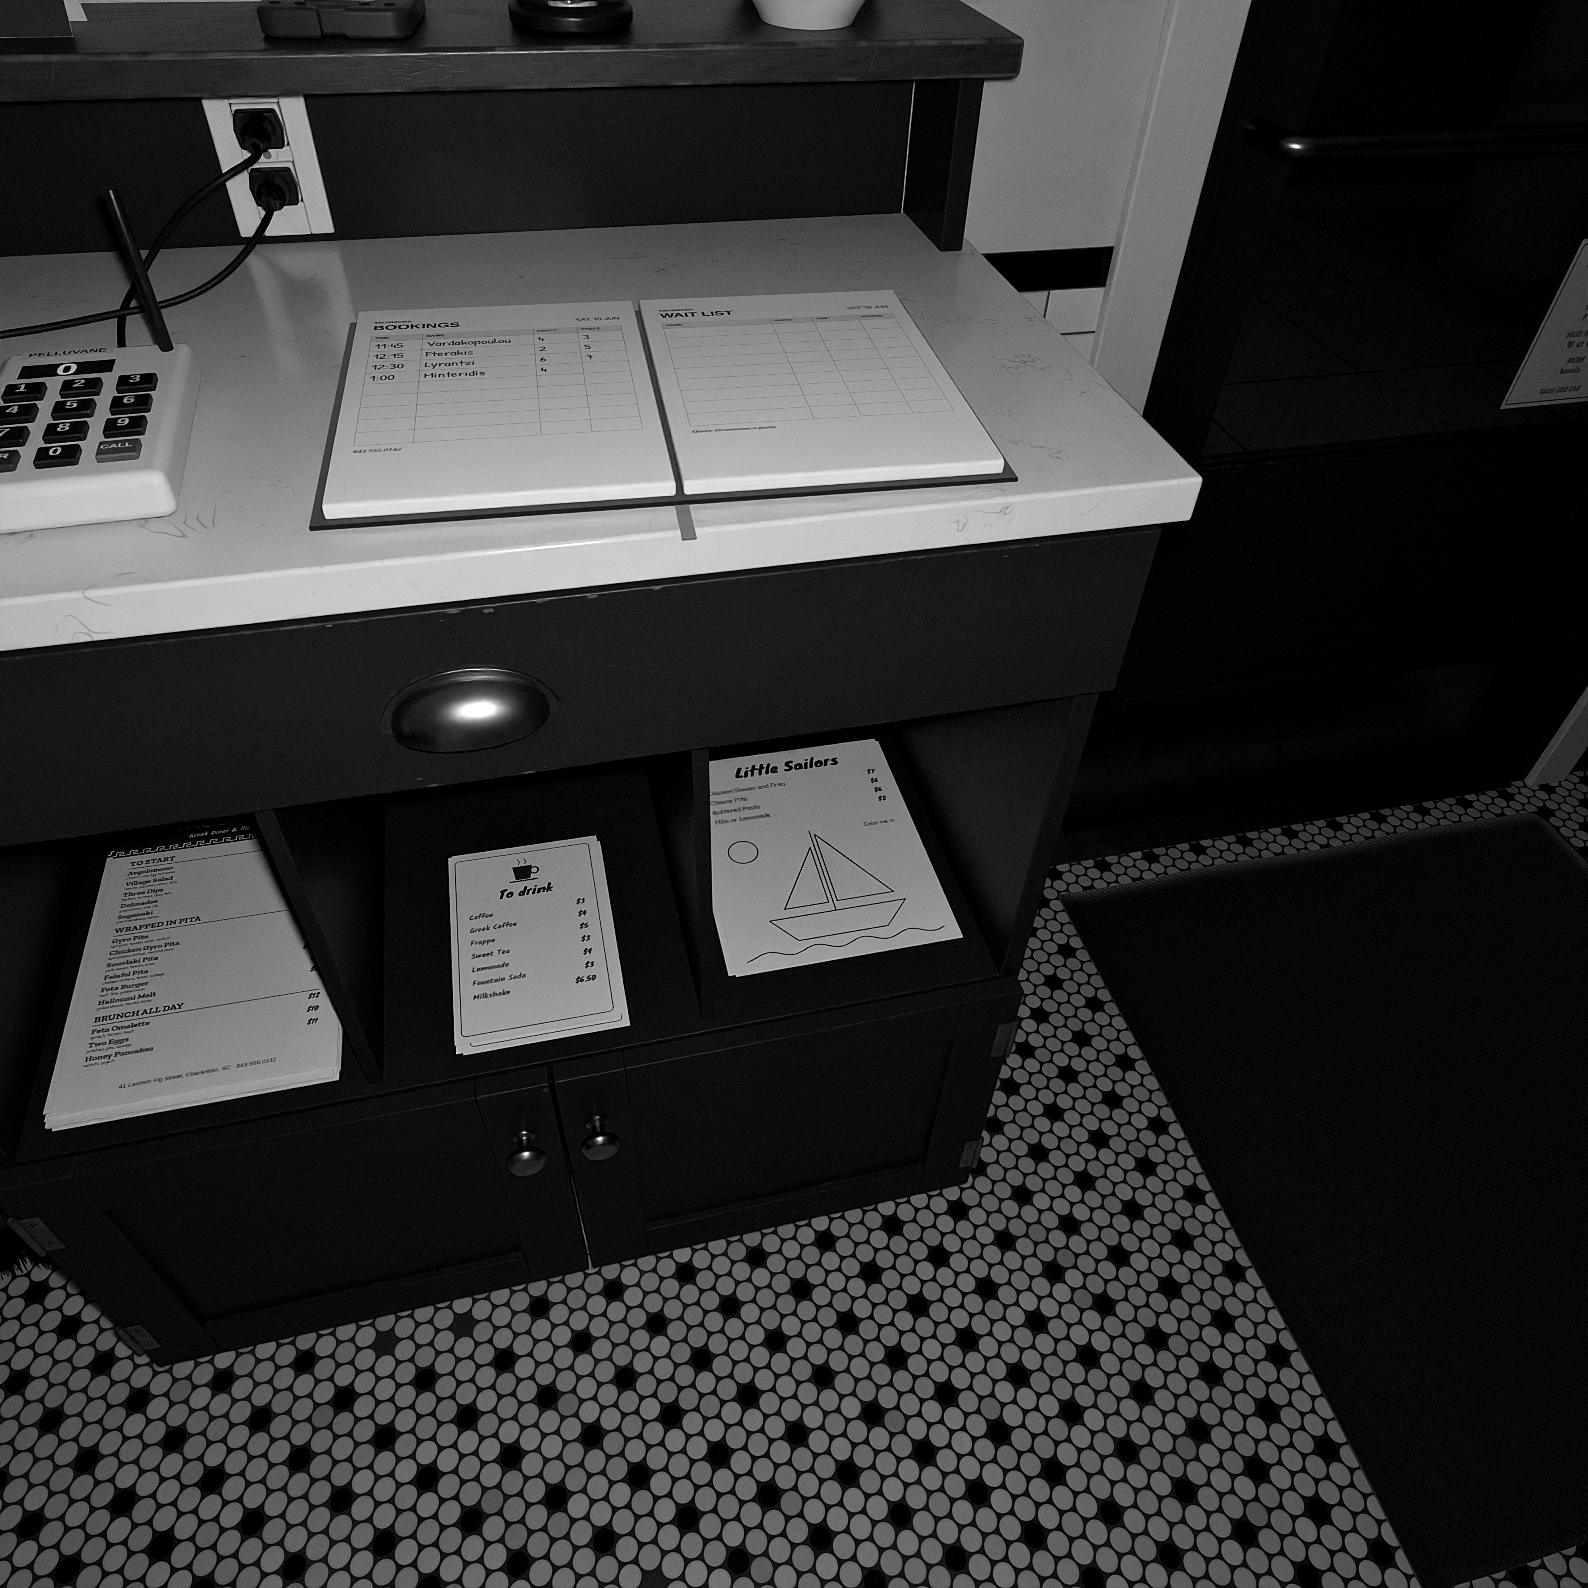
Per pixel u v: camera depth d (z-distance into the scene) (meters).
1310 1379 1.236
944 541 0.663
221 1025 0.959
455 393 0.695
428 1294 1.160
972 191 1.033
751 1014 1.002
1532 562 1.680
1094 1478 1.160
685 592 0.645
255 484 0.636
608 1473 1.149
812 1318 1.264
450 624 0.622
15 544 0.586
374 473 0.623
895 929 1.064
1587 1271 1.326
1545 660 1.815
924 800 1.186
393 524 0.608
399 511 0.609
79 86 0.699
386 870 1.106
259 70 0.716
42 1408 1.174
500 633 0.634
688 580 0.642
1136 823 1.829
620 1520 1.120
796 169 0.956
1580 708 1.811
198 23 0.756
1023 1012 1.566
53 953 0.999
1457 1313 1.286
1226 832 1.827
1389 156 1.099
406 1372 1.210
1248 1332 1.269
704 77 0.778
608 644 0.657
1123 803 1.815
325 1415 1.178
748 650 0.685
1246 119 1.112
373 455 0.638
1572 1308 1.294
